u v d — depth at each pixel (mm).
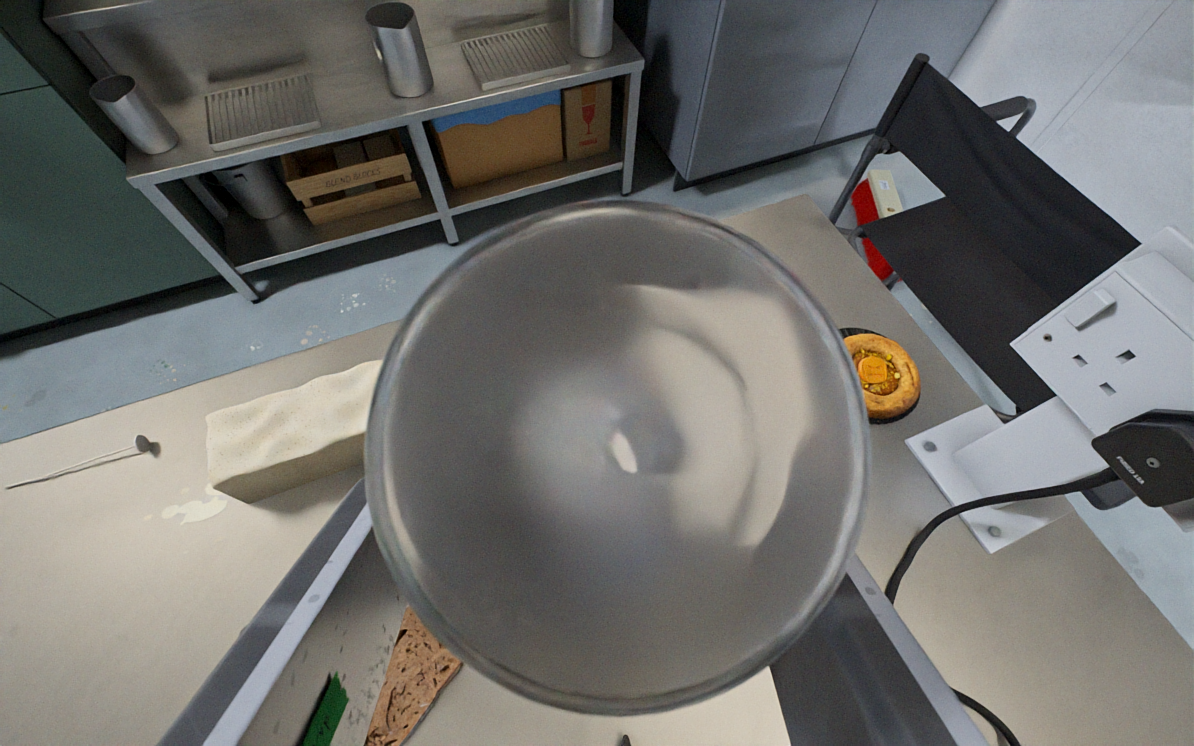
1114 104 1523
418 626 418
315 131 1307
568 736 398
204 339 1601
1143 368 302
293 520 470
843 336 579
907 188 1997
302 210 1665
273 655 57
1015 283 1173
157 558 452
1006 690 420
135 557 452
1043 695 419
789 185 1989
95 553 453
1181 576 1334
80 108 1146
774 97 1669
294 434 449
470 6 1447
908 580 458
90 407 1485
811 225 660
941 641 436
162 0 1166
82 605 433
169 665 414
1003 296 1154
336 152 1715
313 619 61
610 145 1849
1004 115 1121
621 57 1490
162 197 1287
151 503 474
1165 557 1356
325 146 1733
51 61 1104
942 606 449
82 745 388
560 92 1587
